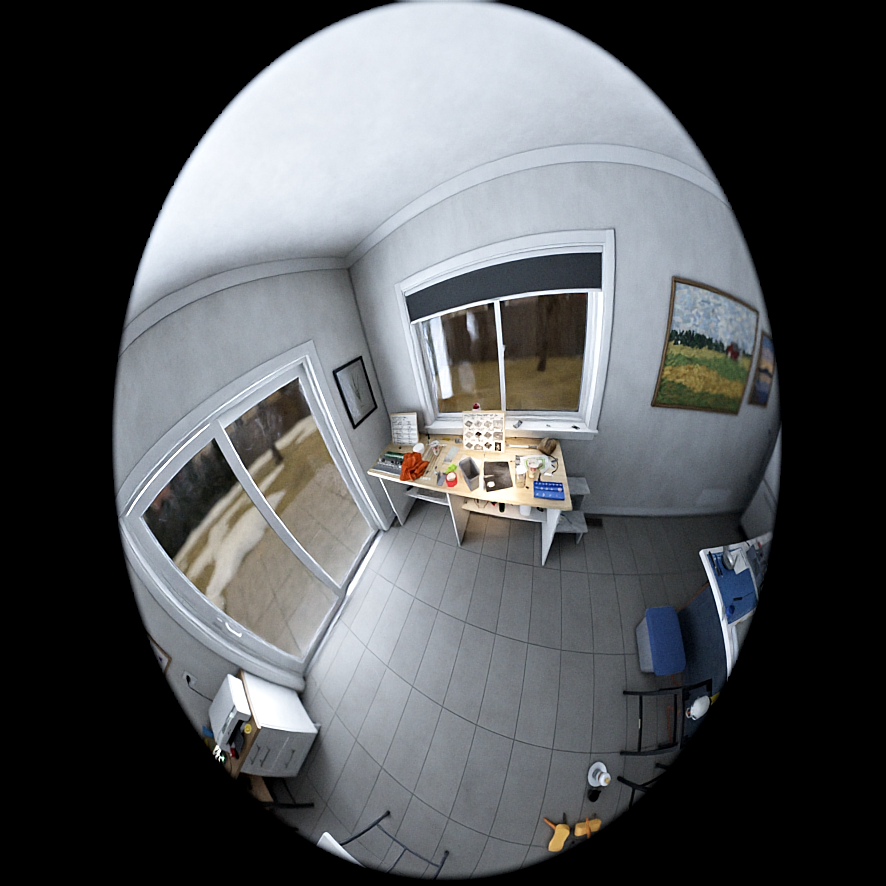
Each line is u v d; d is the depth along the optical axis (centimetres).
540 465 132.5
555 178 65.3
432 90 27.4
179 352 35.0
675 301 57.4
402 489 231.9
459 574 168.8
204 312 46.0
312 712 76.9
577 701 65.3
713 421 62.5
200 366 49.5
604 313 91.0
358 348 178.7
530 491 120.7
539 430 151.9
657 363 82.5
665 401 87.5
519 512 169.5
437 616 142.3
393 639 131.1
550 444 139.0
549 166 62.7
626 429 116.0
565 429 142.3
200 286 38.4
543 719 66.1
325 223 81.7
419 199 98.3
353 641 130.2
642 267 63.6
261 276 77.1
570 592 123.5
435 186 89.4
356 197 74.4
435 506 244.7
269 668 70.5
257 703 40.6
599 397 117.0
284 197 44.6
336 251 121.9
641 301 73.4
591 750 37.9
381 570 187.5
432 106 34.3
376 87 21.3
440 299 140.3
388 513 234.0
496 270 112.8
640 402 101.1
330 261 128.0
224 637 48.2
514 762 51.4
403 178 74.2
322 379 140.1
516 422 169.9
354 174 57.3
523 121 40.9
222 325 59.2
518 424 160.0
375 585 174.3
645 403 99.0
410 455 186.7
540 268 100.1
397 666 113.5
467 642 121.2
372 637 133.2
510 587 146.2
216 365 59.5
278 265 85.5
